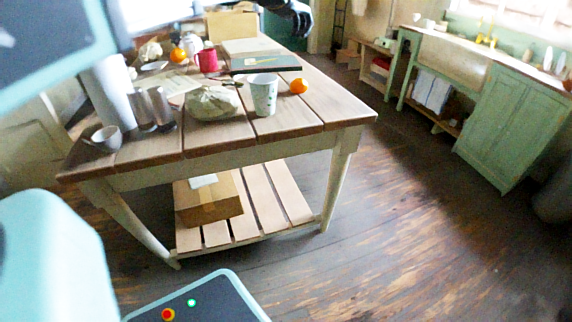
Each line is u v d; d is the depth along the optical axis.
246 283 0.931
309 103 0.691
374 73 2.773
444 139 1.886
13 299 0.072
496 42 1.466
